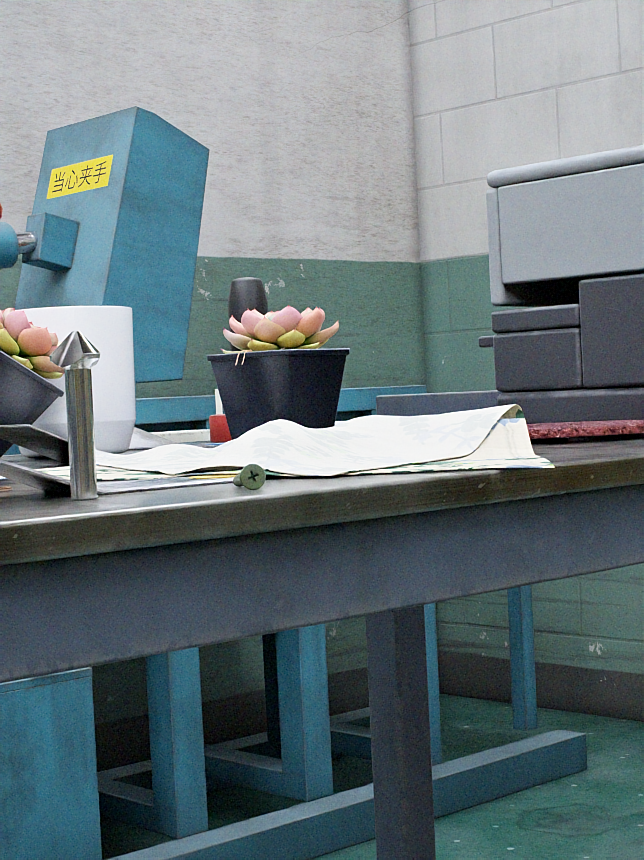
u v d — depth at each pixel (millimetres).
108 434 1060
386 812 1422
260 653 3943
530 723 3504
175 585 562
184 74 3812
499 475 660
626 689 3927
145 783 3297
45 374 994
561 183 1019
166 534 541
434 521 655
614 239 991
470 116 4208
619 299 991
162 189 2884
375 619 1421
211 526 554
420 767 1421
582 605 4016
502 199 1056
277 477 682
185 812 2782
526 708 3496
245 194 3938
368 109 4240
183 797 2779
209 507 554
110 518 525
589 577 3995
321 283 4110
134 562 550
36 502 588
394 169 4304
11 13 3480
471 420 790
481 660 4276
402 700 1407
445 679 4376
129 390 1076
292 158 4048
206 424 2836
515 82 4089
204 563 571
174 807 2773
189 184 2927
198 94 3840
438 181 4303
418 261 4362
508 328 1058
